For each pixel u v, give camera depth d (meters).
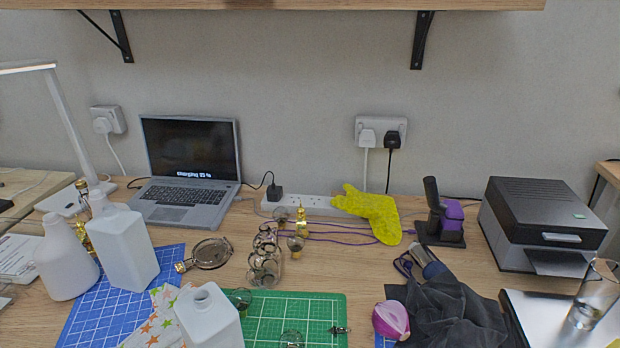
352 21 0.867
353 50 0.903
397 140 0.953
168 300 0.726
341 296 0.737
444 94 0.929
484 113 0.940
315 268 0.810
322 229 0.933
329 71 0.940
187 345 0.540
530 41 0.834
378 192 1.121
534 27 0.818
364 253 0.852
